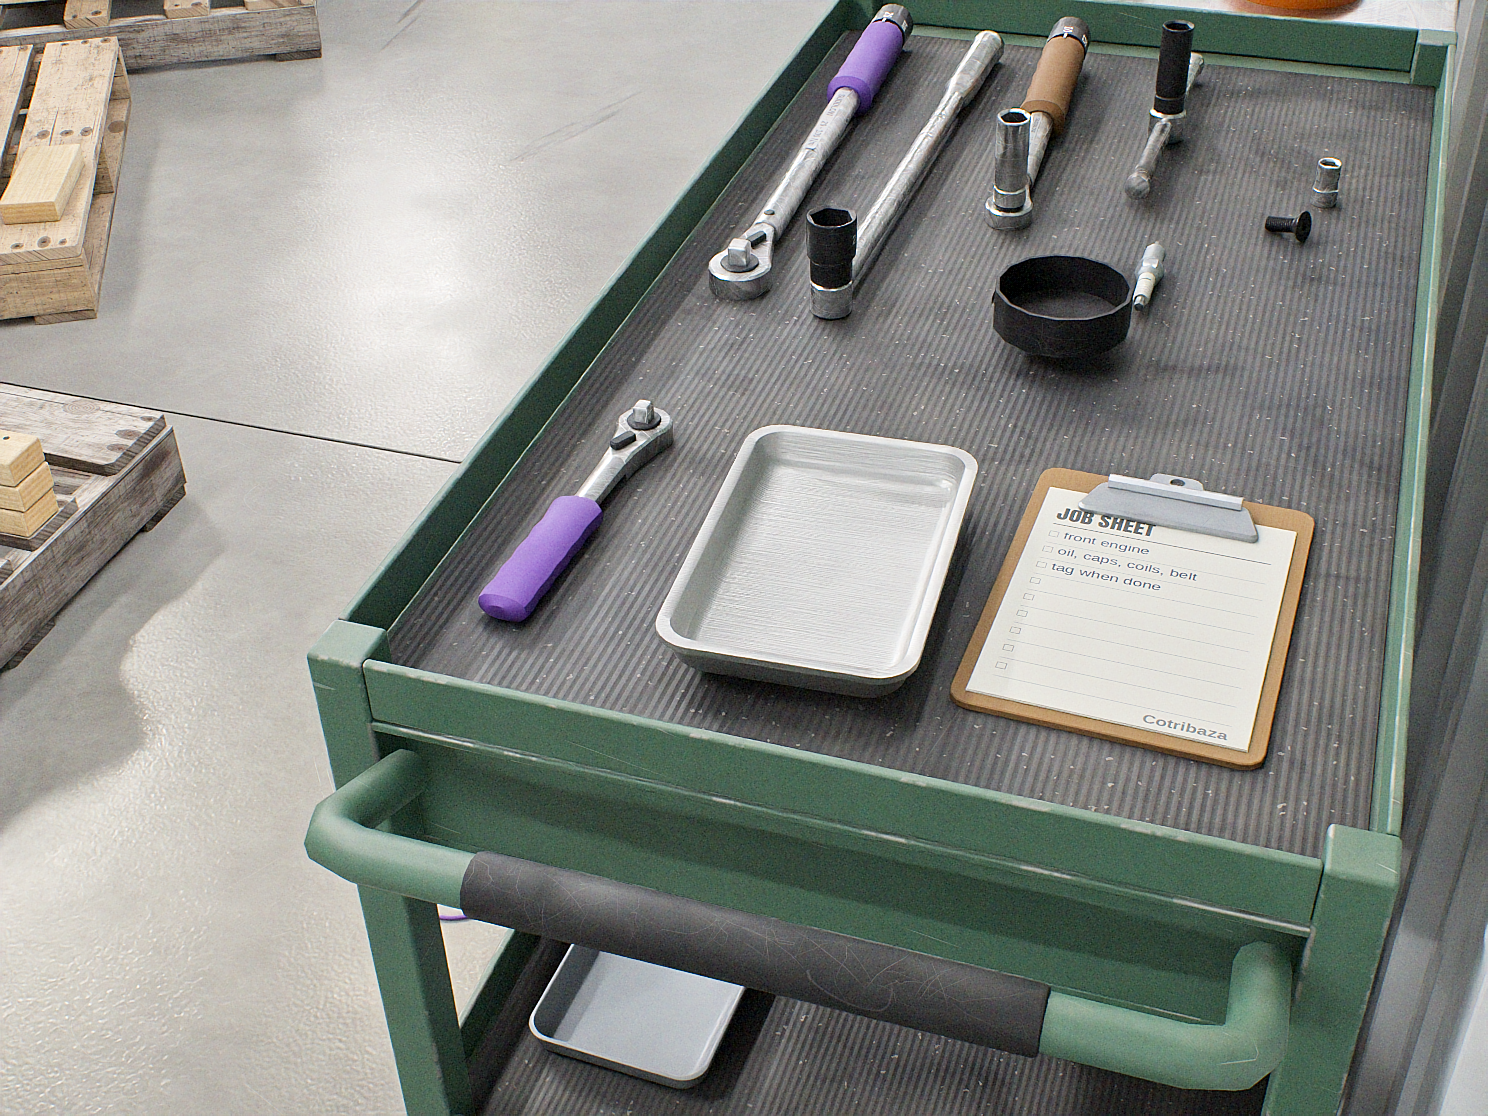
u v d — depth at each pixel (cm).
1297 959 81.6
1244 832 81.3
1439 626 127.3
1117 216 129.0
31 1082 179.4
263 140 355.2
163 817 208.1
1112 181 133.5
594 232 320.6
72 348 293.2
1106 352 114.4
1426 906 107.5
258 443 269.6
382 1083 178.2
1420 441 99.4
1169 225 127.7
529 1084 113.8
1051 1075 113.3
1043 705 87.7
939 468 101.1
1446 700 120.9
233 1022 184.6
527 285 305.9
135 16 410.4
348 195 334.9
